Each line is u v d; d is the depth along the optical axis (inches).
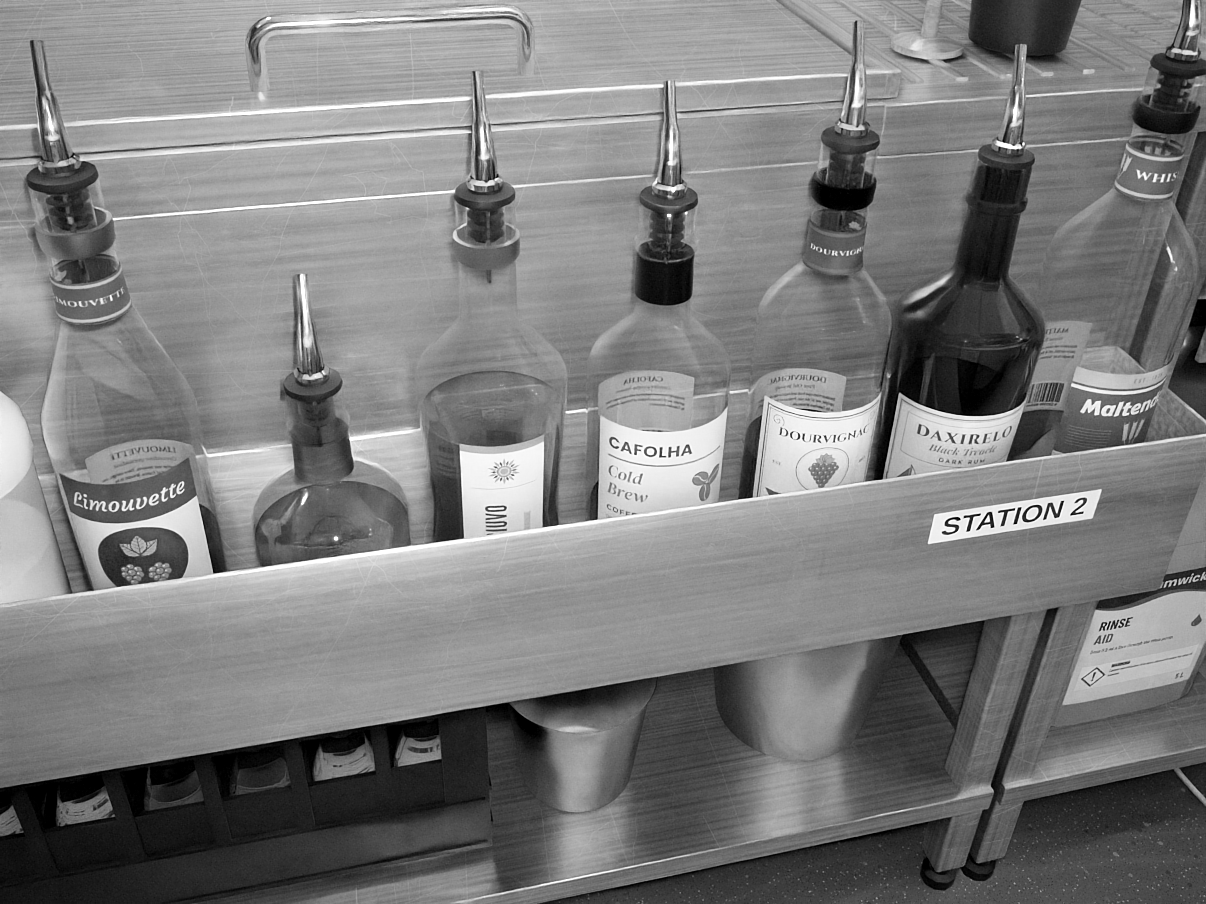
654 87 24.66
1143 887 46.27
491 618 25.61
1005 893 45.95
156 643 23.77
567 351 27.37
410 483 28.19
